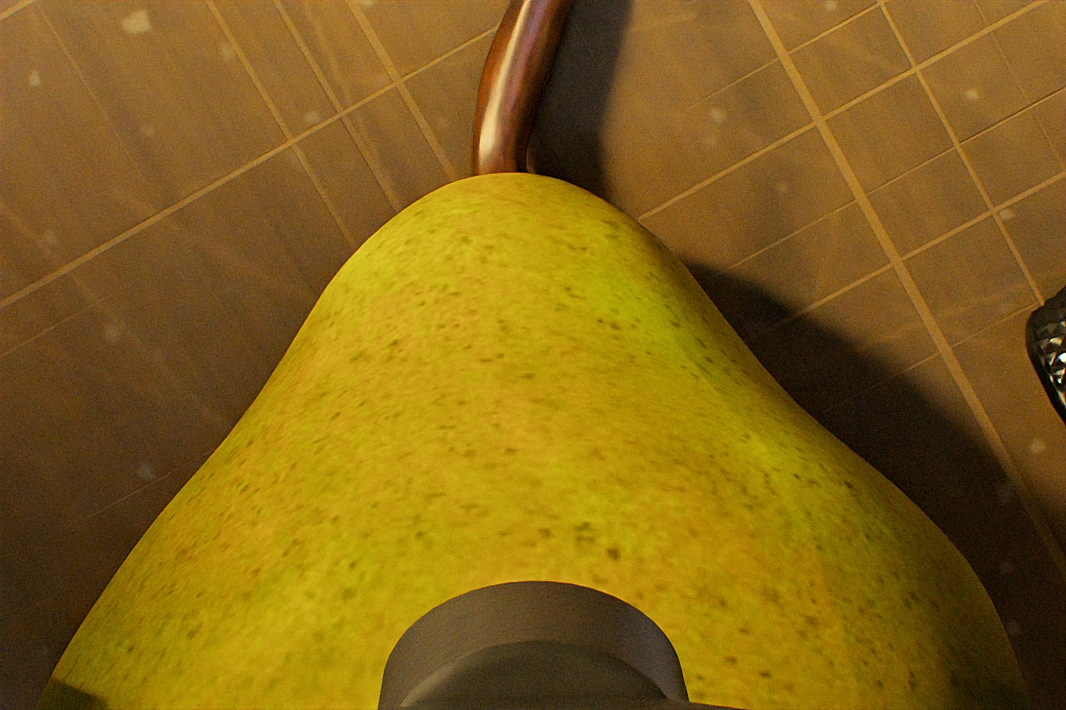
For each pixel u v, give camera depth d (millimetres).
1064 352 194
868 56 205
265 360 214
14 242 213
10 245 213
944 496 213
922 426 211
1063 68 204
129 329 214
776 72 205
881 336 210
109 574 219
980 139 206
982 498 213
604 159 208
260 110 209
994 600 215
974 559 214
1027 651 215
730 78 206
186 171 210
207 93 209
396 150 209
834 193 207
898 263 208
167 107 209
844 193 207
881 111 206
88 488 217
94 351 215
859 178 207
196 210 211
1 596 220
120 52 208
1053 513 212
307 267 212
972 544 214
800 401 212
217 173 210
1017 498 212
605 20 205
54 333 214
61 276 213
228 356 214
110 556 219
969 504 213
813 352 211
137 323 214
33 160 211
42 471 217
